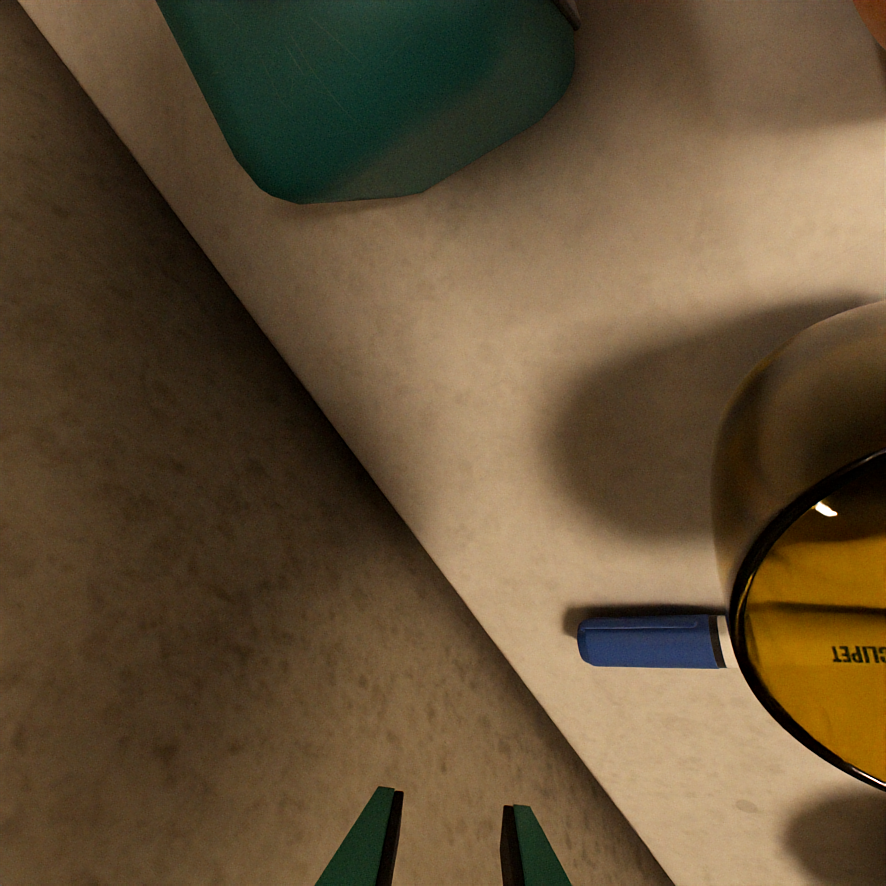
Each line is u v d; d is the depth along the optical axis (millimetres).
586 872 231
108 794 124
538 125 144
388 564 223
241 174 187
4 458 138
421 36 79
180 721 142
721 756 212
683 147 133
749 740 203
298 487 205
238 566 173
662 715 215
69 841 116
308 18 82
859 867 208
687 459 166
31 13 194
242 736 151
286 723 162
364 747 178
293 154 95
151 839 126
